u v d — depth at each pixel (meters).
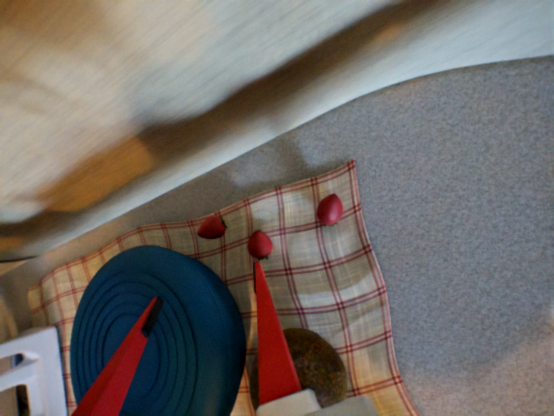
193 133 0.378
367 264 0.237
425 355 0.221
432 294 0.220
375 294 0.235
